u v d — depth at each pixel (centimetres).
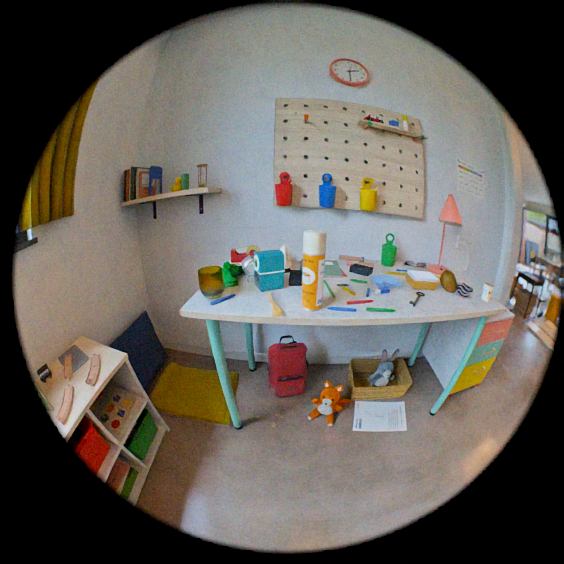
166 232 110.7
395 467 57.5
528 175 179.2
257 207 104.6
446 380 90.7
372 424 85.7
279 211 104.8
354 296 67.2
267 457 71.0
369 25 50.4
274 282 70.3
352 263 95.4
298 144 88.8
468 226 98.3
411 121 77.8
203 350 136.4
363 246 108.4
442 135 80.6
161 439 66.6
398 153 86.0
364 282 77.1
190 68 72.0
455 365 85.8
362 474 58.4
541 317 123.1
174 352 136.5
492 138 70.7
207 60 70.4
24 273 28.2
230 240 111.0
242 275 83.9
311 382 119.1
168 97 80.0
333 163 91.2
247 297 65.9
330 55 68.7
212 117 87.3
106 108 49.9
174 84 76.3
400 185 95.7
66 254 54.1
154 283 122.5
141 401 63.2
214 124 89.0
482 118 66.3
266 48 68.0
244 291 70.0
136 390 64.0
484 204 91.3
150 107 81.5
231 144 93.3
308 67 73.8
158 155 94.6
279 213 105.2
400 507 34.8
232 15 50.1
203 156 95.6
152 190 97.7
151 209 106.1
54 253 46.2
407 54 58.5
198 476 55.0
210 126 89.4
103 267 81.8
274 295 67.6
